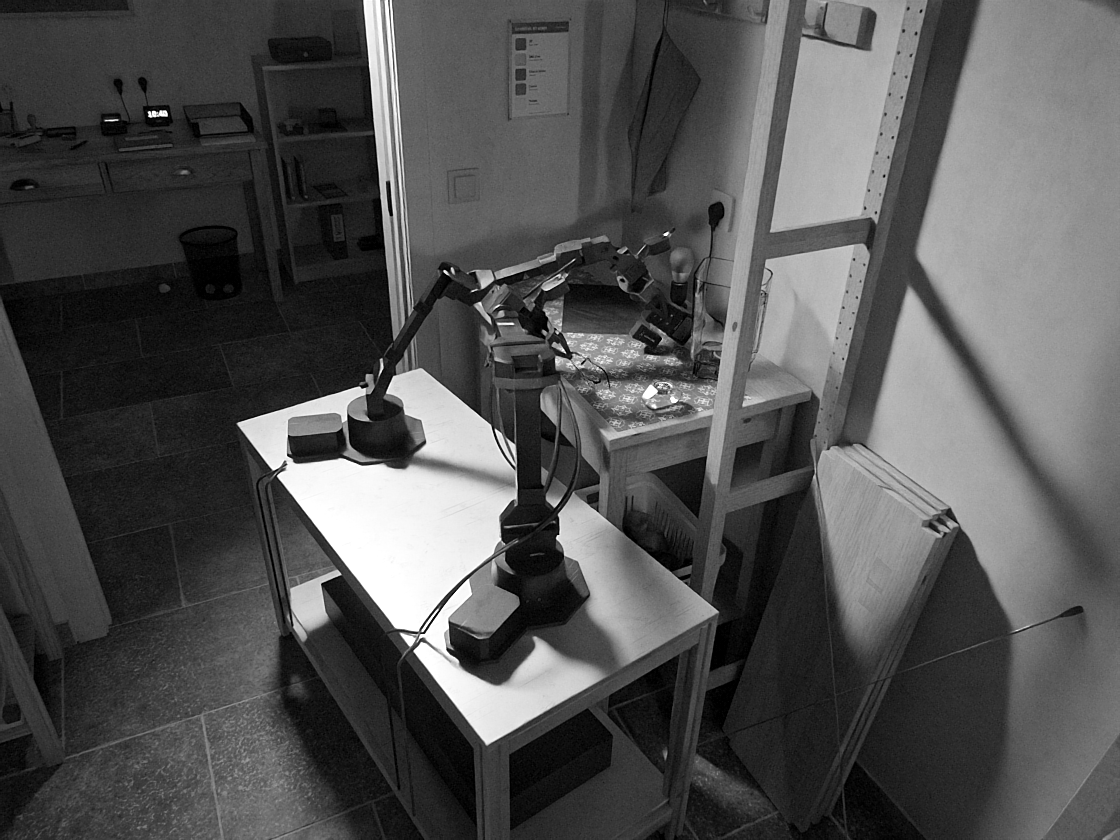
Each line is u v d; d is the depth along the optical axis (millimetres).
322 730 2088
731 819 1921
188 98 4004
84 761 1997
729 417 1594
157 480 2919
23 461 1999
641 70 2167
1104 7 1142
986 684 1578
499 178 2189
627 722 2134
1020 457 1408
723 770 2027
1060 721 1449
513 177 2205
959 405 1497
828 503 1732
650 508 2393
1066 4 1185
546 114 2156
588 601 1530
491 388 1499
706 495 1718
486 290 1770
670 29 2020
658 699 2197
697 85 1967
